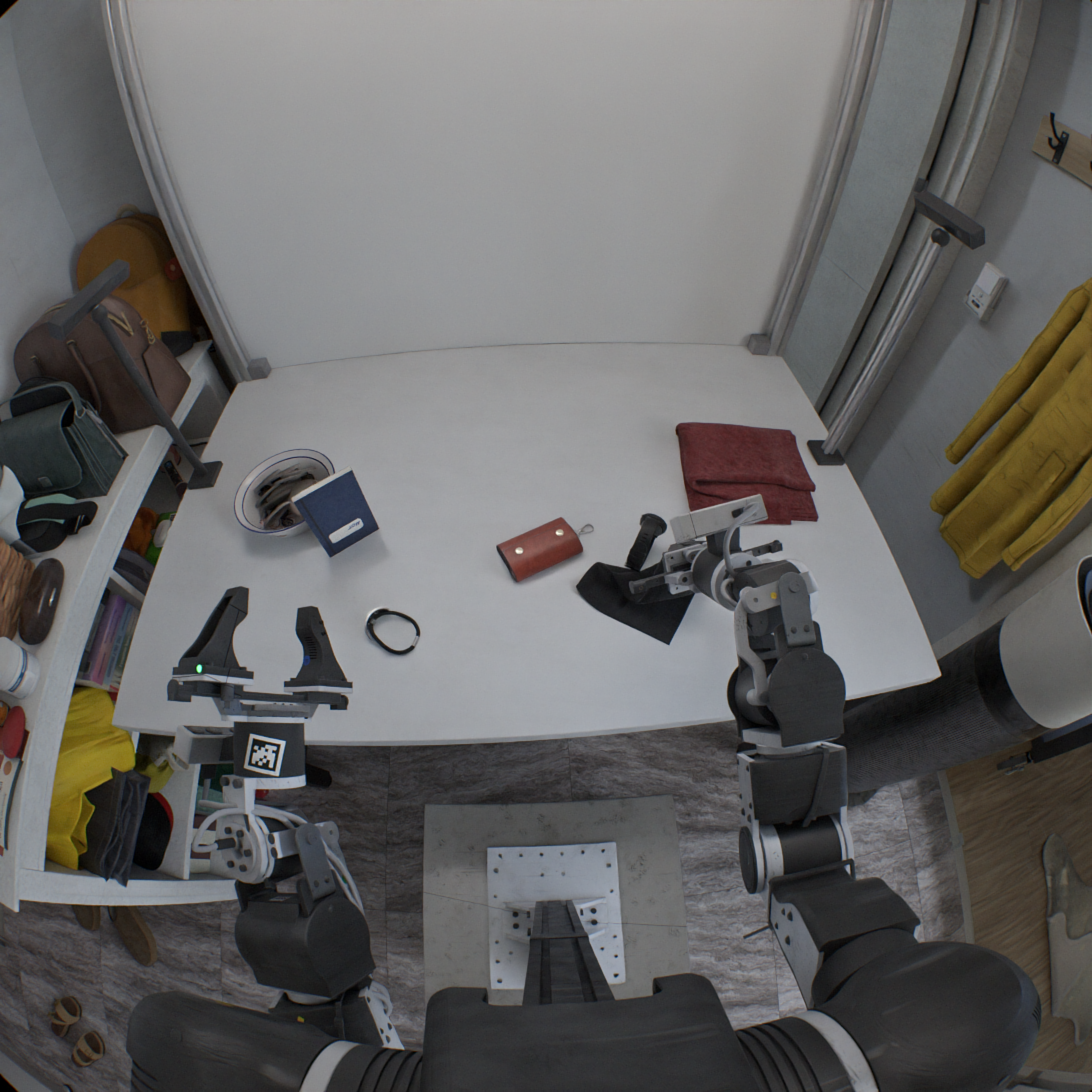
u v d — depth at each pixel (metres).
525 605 0.671
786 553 0.726
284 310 0.871
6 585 0.515
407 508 0.762
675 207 0.772
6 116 0.340
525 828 0.769
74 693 0.639
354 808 1.173
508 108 0.607
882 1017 0.112
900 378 1.278
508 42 0.511
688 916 1.033
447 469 0.809
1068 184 0.509
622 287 0.916
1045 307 0.702
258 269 0.783
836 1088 0.088
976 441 0.929
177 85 0.440
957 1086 0.065
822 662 0.328
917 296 0.550
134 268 0.755
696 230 0.811
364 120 0.591
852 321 1.308
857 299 1.259
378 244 0.789
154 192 0.564
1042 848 0.994
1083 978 0.626
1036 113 0.490
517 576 0.675
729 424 0.839
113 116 0.528
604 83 0.578
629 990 0.610
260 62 0.459
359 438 0.852
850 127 0.580
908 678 0.606
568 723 0.581
